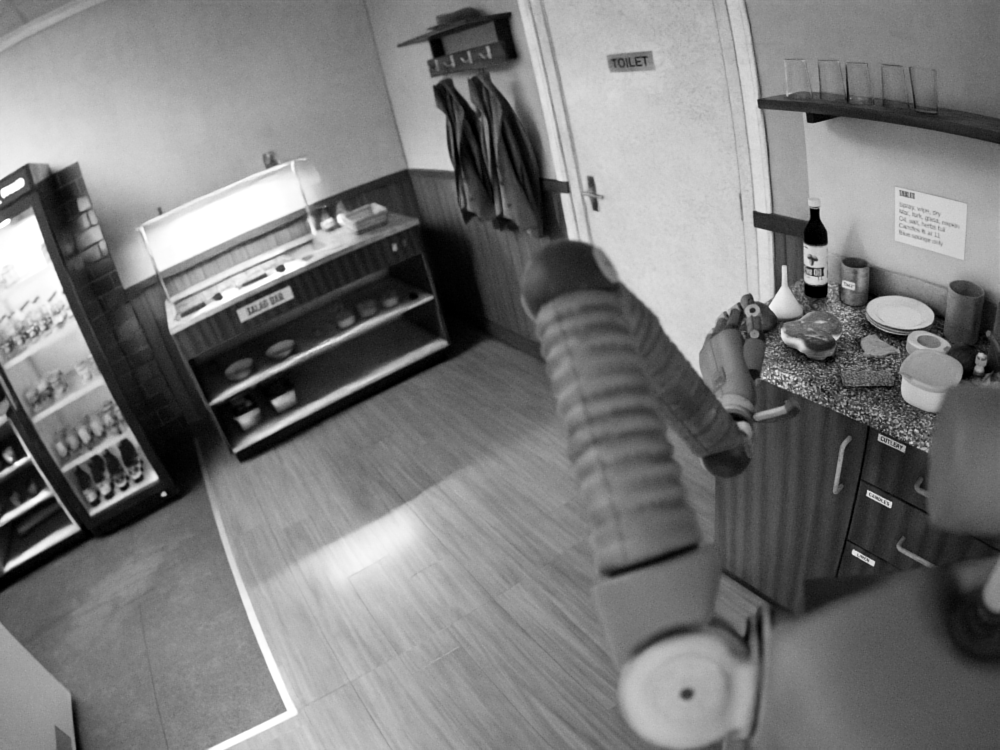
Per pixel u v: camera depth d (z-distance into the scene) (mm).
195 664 1894
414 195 3743
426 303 3503
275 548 2423
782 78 1372
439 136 3131
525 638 1821
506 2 2122
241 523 2615
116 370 2608
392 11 2870
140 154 2704
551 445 2671
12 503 2463
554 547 2146
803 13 1197
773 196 1616
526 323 3304
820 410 1188
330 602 2105
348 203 3520
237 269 3175
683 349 2328
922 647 347
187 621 2099
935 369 991
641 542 513
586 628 1805
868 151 1240
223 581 2286
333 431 3156
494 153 2451
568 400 602
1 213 1885
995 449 304
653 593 486
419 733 1567
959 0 815
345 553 2328
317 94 3158
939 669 324
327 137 3296
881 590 408
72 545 2659
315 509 2610
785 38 1289
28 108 2189
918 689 319
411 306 3305
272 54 2911
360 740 1565
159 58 2547
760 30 1338
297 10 2875
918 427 961
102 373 2432
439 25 2162
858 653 369
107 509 2626
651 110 1860
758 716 437
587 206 2413
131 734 1594
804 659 396
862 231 1374
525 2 2019
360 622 1998
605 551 534
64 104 2319
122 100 2520
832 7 1116
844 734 324
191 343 2672
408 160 3599
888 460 1066
